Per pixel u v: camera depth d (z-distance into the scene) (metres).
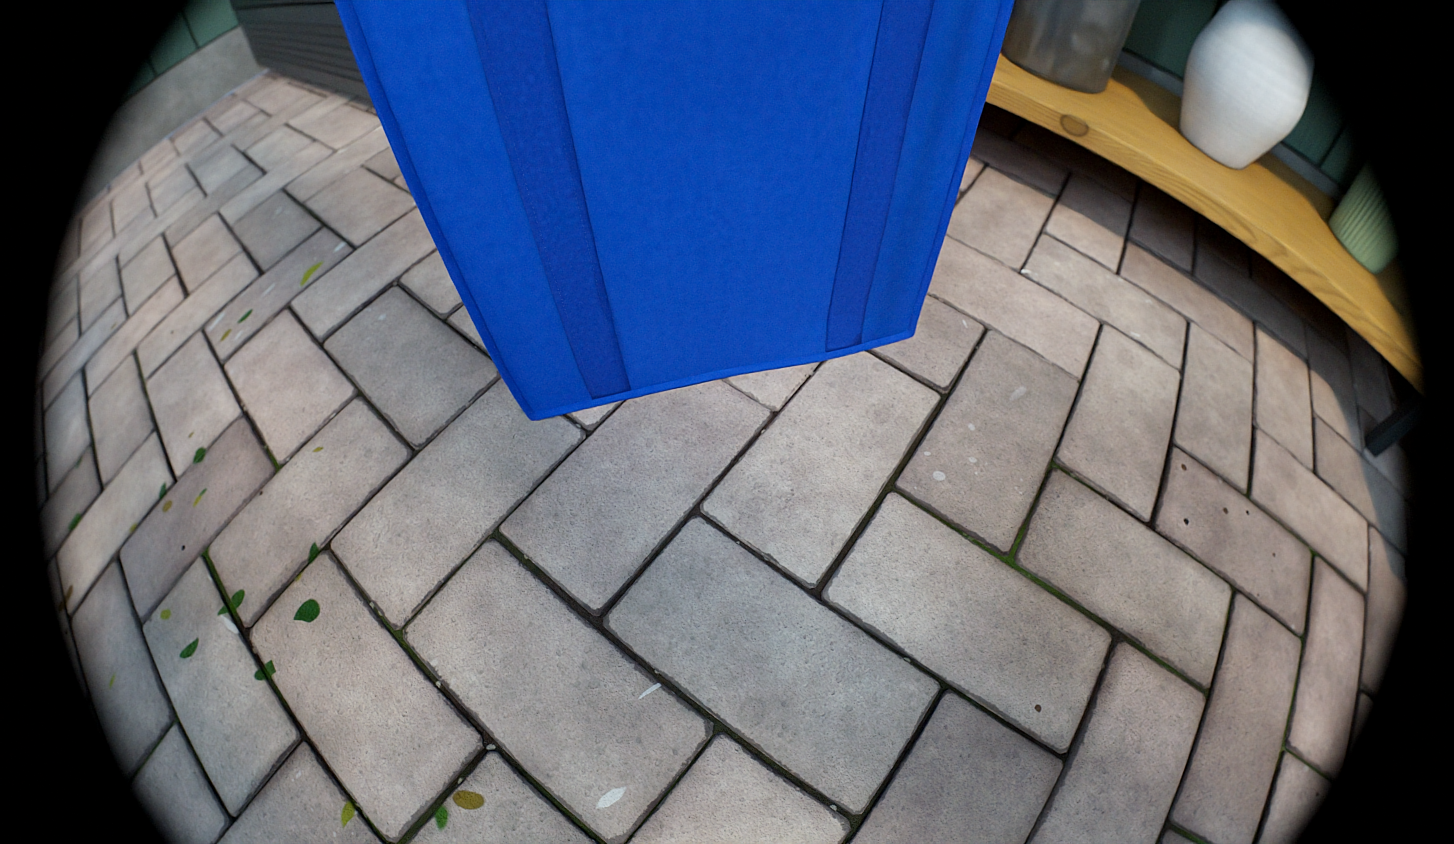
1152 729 0.300
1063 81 0.516
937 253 0.395
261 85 0.958
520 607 0.351
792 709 0.320
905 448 0.422
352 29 0.165
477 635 0.339
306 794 0.269
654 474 0.406
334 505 0.385
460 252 0.285
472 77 0.207
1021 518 0.390
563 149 0.253
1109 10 0.426
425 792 0.281
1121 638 0.340
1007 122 0.735
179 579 0.342
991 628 0.346
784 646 0.342
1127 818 0.269
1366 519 0.380
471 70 0.204
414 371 0.456
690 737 0.310
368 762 0.287
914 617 0.351
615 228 0.307
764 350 0.442
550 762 0.299
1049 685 0.323
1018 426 0.434
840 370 0.461
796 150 0.295
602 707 0.319
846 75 0.259
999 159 0.668
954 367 0.465
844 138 0.295
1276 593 0.345
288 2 0.627
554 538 0.377
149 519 0.364
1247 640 0.326
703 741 0.311
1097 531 0.384
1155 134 0.485
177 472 0.394
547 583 0.364
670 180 0.291
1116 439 0.428
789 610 0.354
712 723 0.318
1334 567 0.356
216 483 0.389
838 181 0.321
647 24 0.209
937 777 0.295
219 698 0.293
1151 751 0.291
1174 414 0.450
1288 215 0.432
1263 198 0.442
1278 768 0.269
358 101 0.799
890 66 0.258
